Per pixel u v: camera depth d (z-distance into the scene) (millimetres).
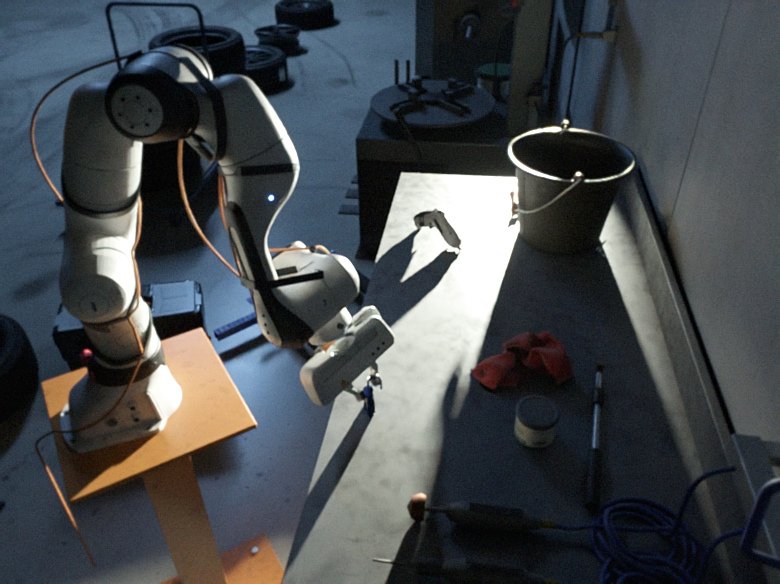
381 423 1262
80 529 2111
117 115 871
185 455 1201
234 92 919
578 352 1417
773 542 826
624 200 1947
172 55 931
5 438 2424
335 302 1074
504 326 1492
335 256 1099
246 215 973
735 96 1243
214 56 4248
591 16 3143
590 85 3017
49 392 1330
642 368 1374
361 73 5709
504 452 1201
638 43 2096
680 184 1549
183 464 1375
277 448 2368
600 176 1780
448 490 1136
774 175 1052
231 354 2781
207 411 1282
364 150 3054
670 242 1590
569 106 3518
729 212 1230
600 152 1762
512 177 3024
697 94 1469
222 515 2145
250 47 5618
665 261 1515
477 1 4265
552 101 4712
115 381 1184
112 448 1211
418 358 1410
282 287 1062
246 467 2301
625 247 1750
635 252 1730
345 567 1023
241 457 2337
